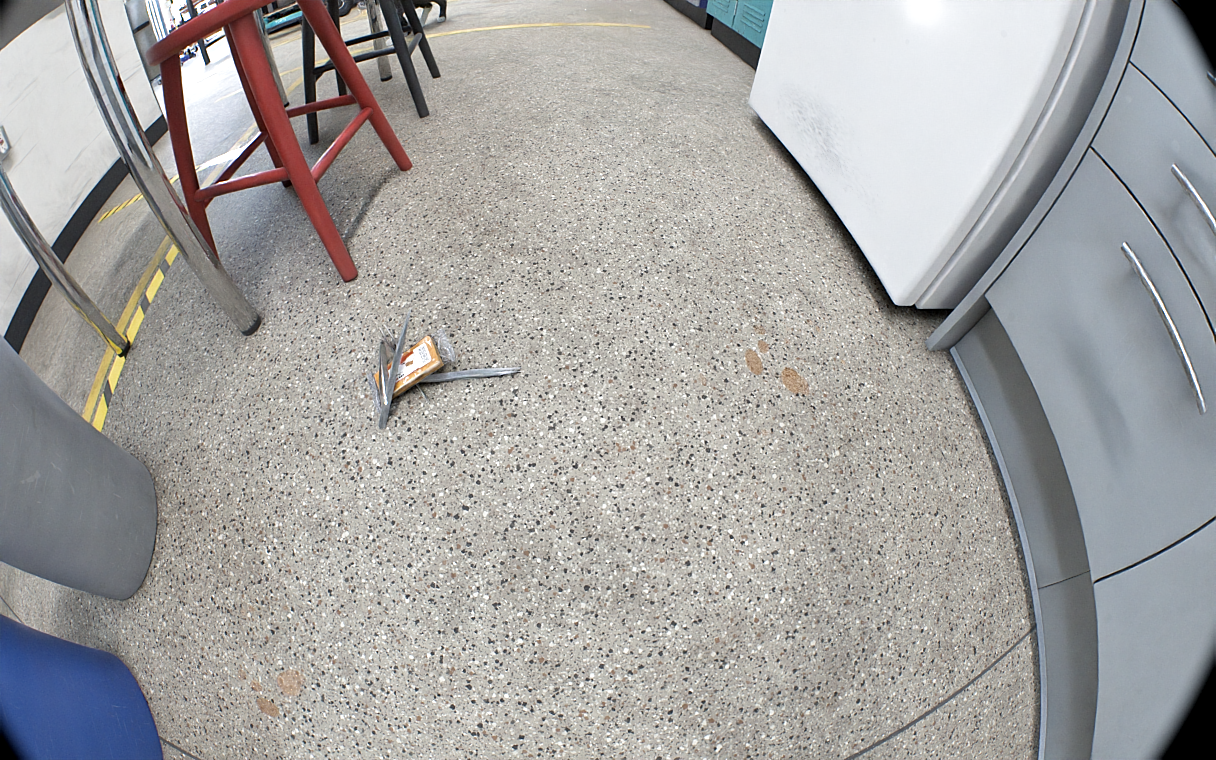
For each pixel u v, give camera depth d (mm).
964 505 423
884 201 532
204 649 286
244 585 342
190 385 472
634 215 679
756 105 859
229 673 280
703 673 338
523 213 671
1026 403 403
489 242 631
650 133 845
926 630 340
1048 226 296
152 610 289
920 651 327
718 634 360
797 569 394
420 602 365
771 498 437
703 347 542
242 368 494
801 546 407
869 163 546
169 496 379
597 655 349
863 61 481
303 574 363
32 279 505
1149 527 132
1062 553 297
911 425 489
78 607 235
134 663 235
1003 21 204
